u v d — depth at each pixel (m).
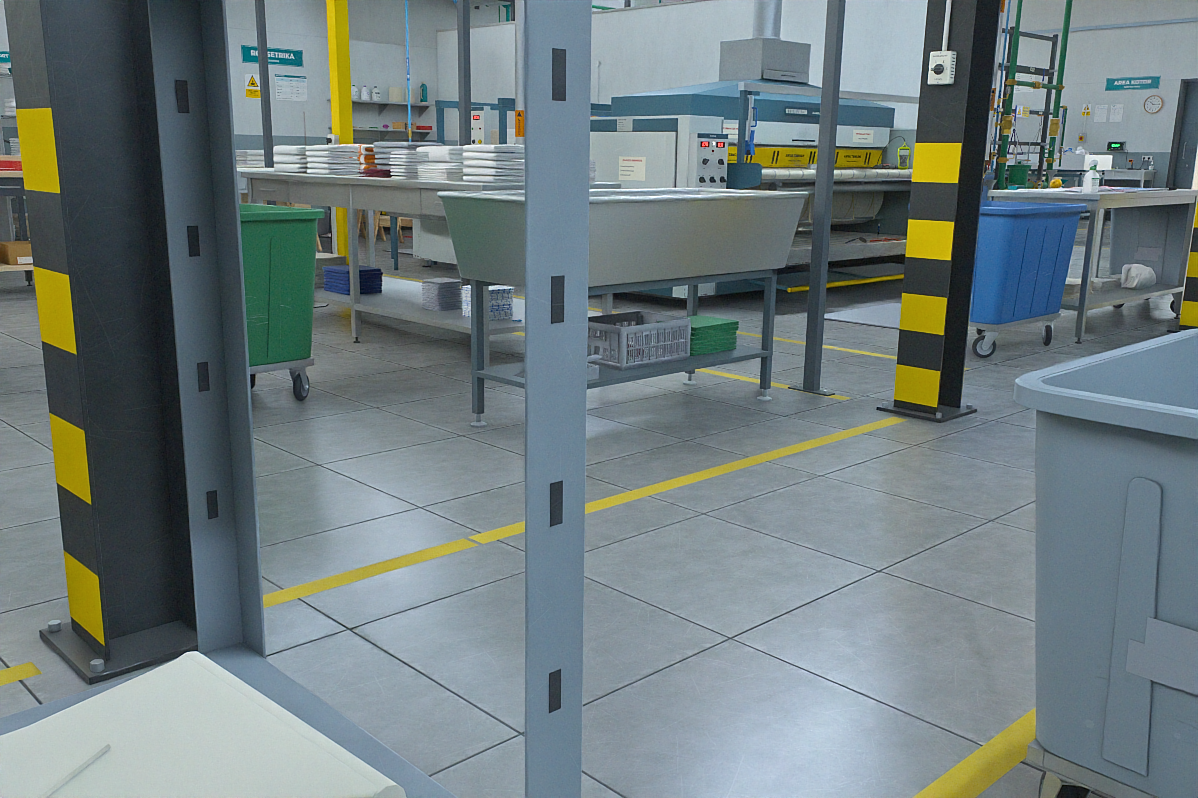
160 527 2.327
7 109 10.791
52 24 2.016
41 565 2.739
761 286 7.987
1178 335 1.902
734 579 2.712
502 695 2.114
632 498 3.337
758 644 2.353
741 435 4.117
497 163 5.091
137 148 2.157
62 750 0.631
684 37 11.440
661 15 11.625
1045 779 1.674
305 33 13.242
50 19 2.012
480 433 4.085
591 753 1.915
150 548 2.320
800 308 7.629
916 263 4.387
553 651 0.541
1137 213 7.581
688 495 3.377
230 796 0.588
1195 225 6.627
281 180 6.303
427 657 2.268
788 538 3.010
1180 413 1.322
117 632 2.304
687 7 11.352
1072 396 1.412
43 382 4.844
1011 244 5.581
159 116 0.749
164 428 2.294
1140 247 7.612
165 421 2.285
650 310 7.416
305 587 2.620
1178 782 1.453
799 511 3.242
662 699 2.108
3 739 0.642
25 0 1.959
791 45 8.434
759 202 4.324
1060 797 1.634
